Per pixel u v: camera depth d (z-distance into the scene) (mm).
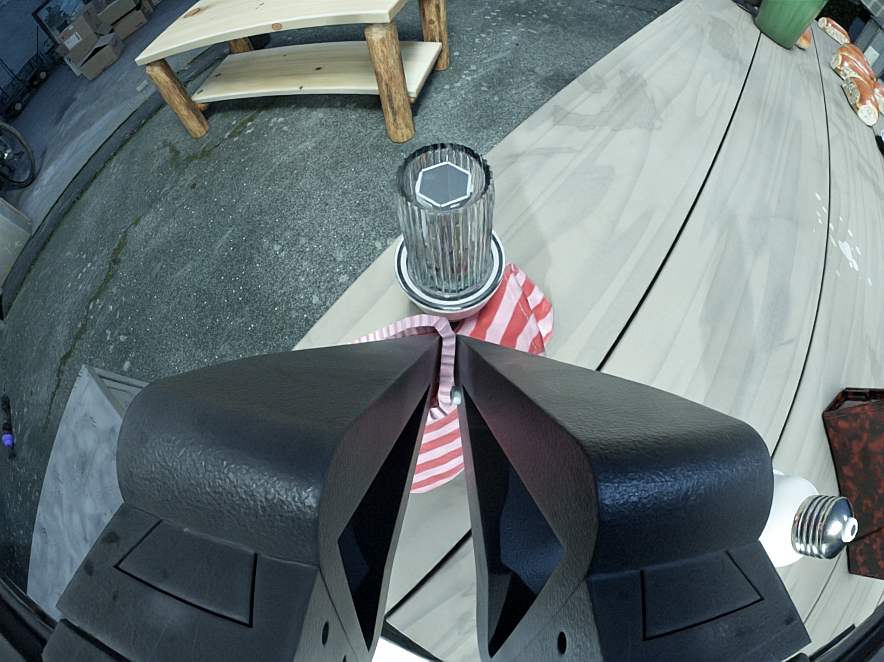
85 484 236
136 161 1341
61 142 1624
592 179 241
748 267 215
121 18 1996
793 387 186
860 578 121
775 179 242
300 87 1132
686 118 263
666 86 278
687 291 212
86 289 1123
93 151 1462
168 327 1037
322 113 1286
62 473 239
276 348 994
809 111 283
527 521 56
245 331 1016
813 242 220
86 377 271
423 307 156
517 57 1353
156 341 1024
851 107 303
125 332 1044
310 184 1167
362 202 1129
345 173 1172
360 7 724
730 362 196
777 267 214
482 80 1301
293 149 1232
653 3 1630
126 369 999
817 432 173
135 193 1262
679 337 203
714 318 206
